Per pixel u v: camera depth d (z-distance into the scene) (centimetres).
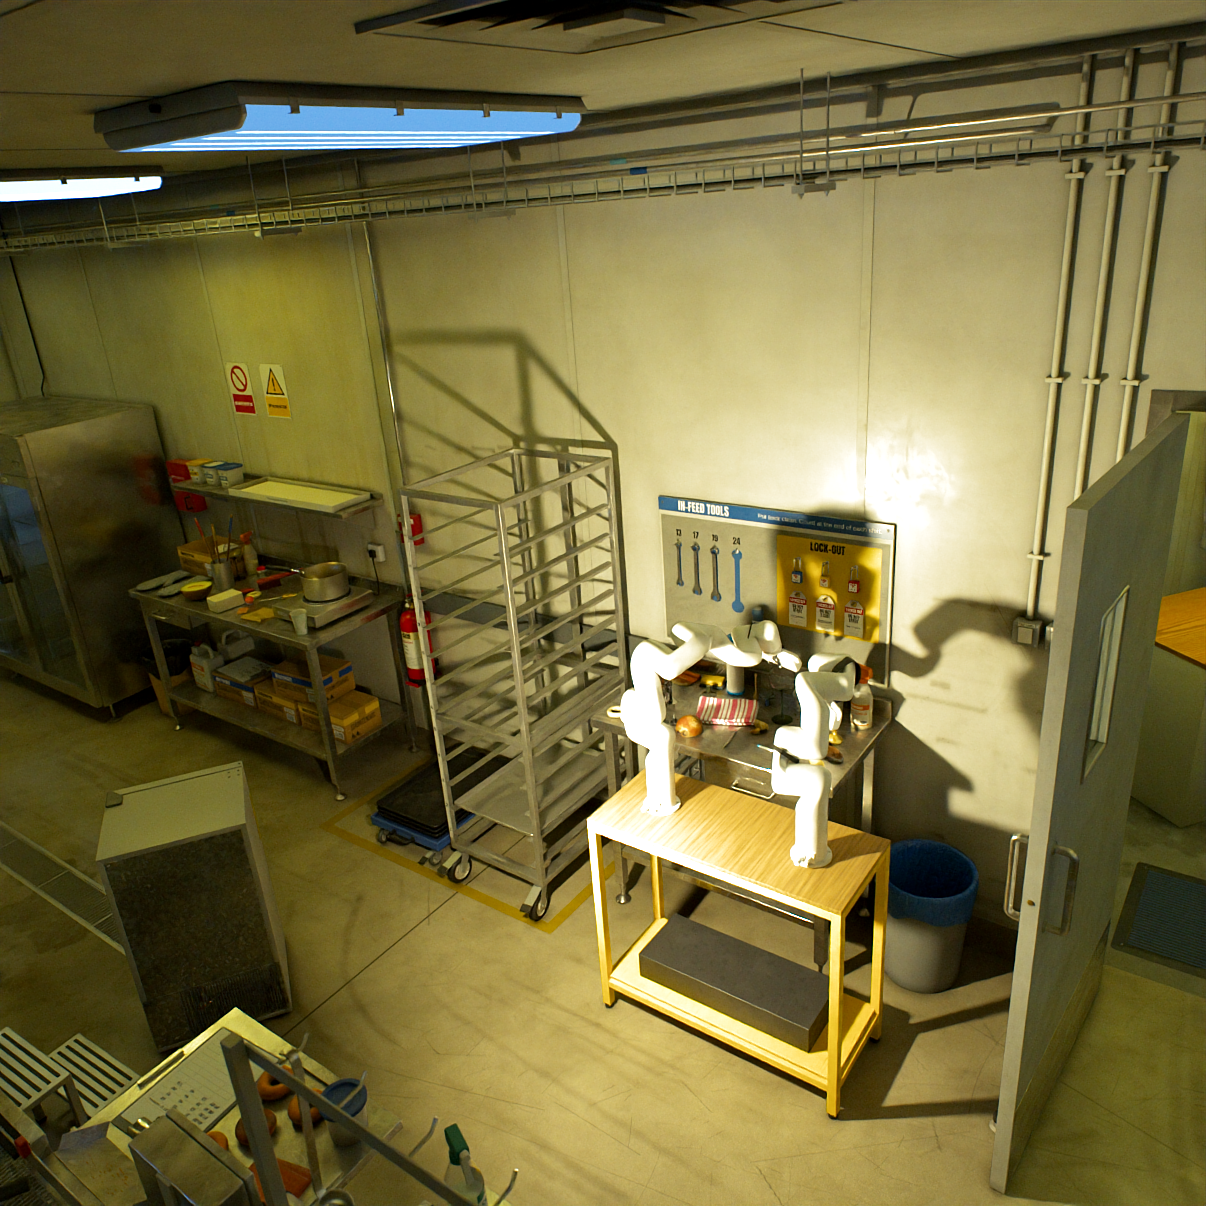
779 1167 294.6
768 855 302.3
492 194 387.0
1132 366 274.1
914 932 341.7
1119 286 271.3
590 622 436.4
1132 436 282.3
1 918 434.1
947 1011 344.2
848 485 340.1
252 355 515.2
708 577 387.5
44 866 468.6
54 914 433.7
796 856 299.2
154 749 566.6
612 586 421.4
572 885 424.0
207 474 543.9
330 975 384.9
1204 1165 284.7
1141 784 443.9
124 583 590.1
